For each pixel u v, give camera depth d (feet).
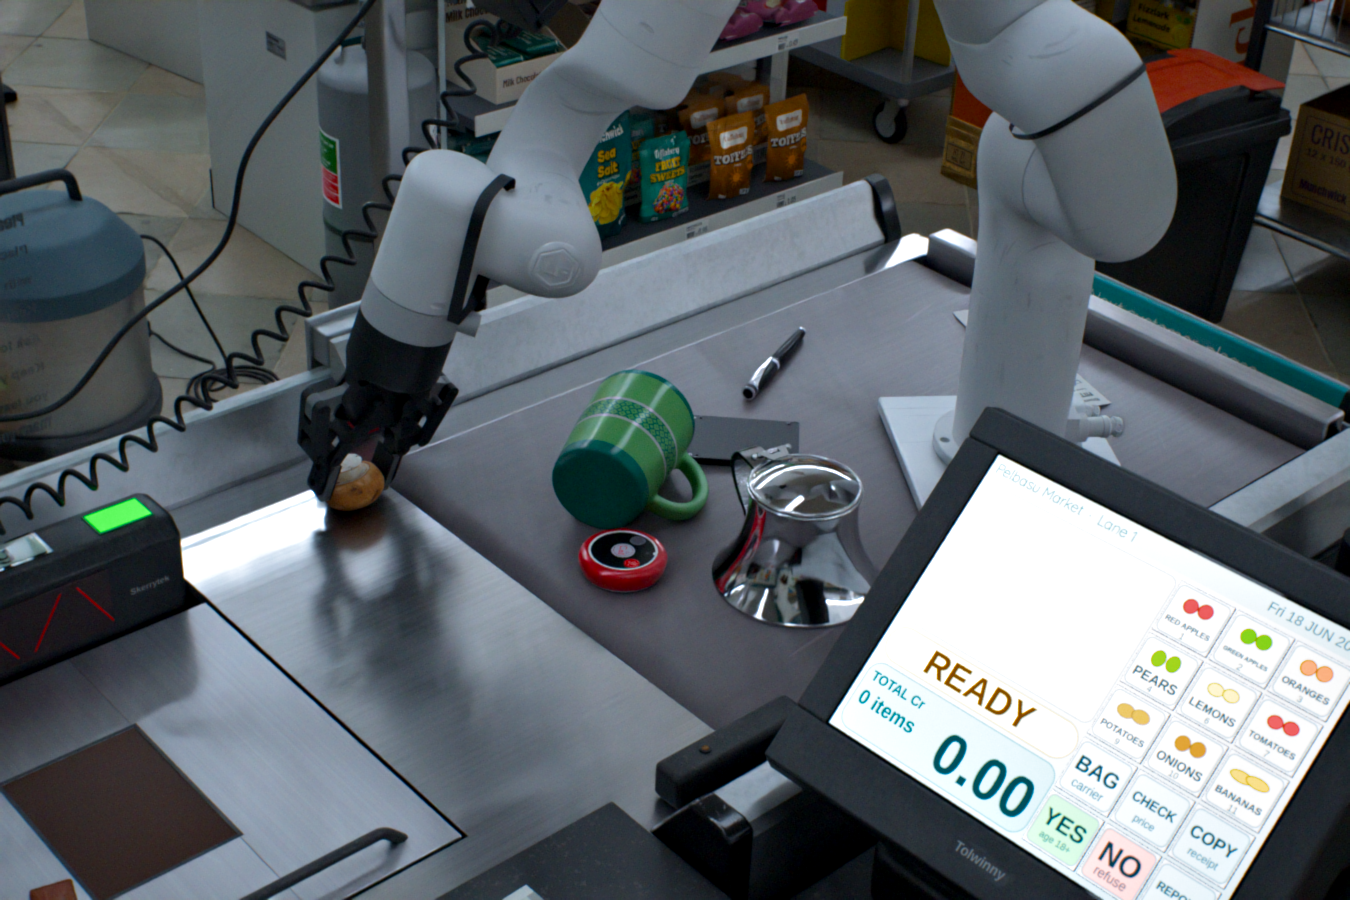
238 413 5.222
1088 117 4.493
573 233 4.646
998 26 4.586
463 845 4.086
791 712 3.997
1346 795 3.428
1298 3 13.424
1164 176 4.695
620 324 6.005
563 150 4.909
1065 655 3.774
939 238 6.571
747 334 6.074
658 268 6.096
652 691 4.552
